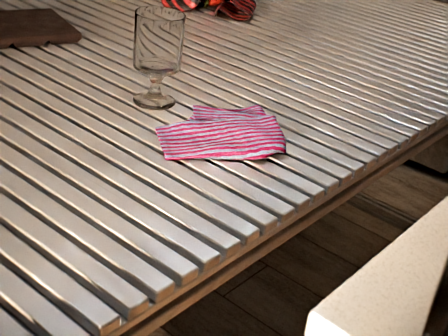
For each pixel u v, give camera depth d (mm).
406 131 934
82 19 1219
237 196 720
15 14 1129
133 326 586
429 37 1388
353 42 1294
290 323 1760
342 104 995
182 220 666
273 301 1830
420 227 568
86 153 765
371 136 904
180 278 588
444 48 1325
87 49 1084
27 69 967
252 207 704
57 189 690
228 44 1185
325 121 934
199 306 1775
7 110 840
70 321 523
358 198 1964
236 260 688
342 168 809
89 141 792
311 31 1322
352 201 1982
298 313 1799
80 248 622
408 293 485
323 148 853
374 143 892
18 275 582
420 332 449
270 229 687
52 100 883
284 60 1144
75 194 685
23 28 1071
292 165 800
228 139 816
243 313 1772
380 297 476
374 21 1458
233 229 664
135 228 644
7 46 1029
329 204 813
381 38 1336
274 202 718
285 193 738
